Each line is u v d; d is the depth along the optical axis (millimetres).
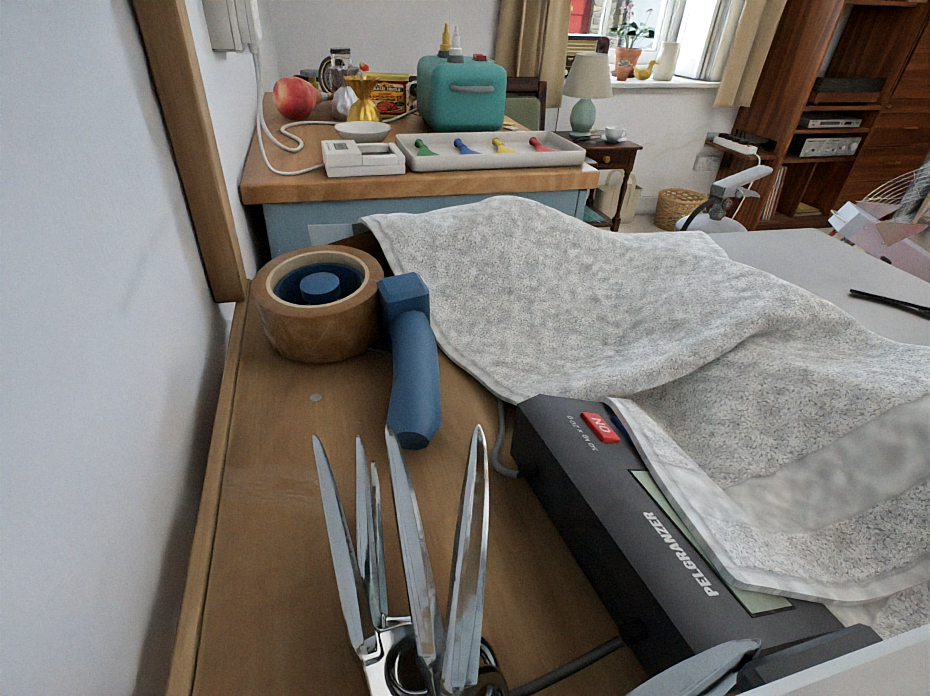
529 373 396
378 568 244
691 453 328
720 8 2764
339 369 405
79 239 233
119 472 246
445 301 454
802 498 288
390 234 443
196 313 420
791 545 266
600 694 221
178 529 317
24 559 169
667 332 387
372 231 447
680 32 3021
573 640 239
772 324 350
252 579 258
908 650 96
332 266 441
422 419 317
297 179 742
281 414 359
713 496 272
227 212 448
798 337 357
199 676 221
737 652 125
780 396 314
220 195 427
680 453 301
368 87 931
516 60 2562
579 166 856
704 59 2912
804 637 211
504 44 2490
